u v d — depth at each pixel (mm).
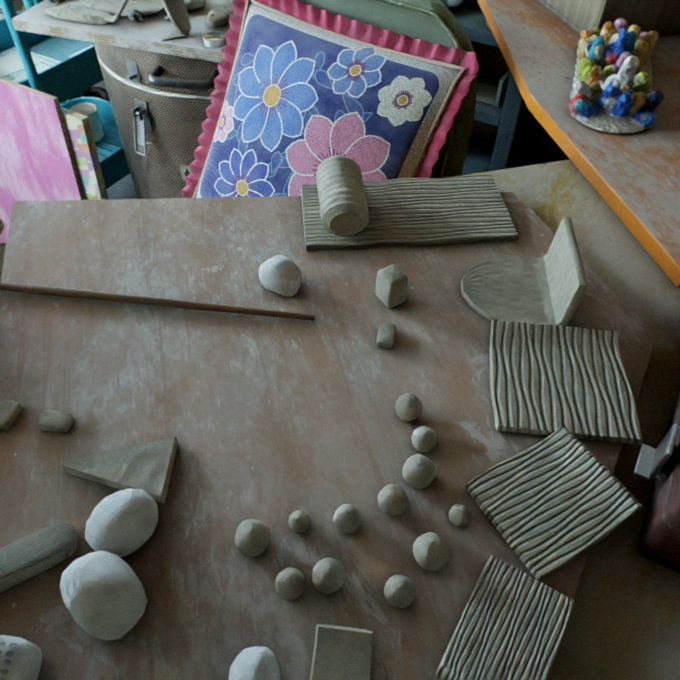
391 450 432
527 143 1849
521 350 485
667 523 364
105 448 431
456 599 364
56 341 497
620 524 389
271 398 461
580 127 717
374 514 399
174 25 1051
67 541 372
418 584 369
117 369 478
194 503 403
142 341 498
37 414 449
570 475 411
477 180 642
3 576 357
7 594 363
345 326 511
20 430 440
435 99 843
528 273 546
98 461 413
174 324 511
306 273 554
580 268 480
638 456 417
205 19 1136
